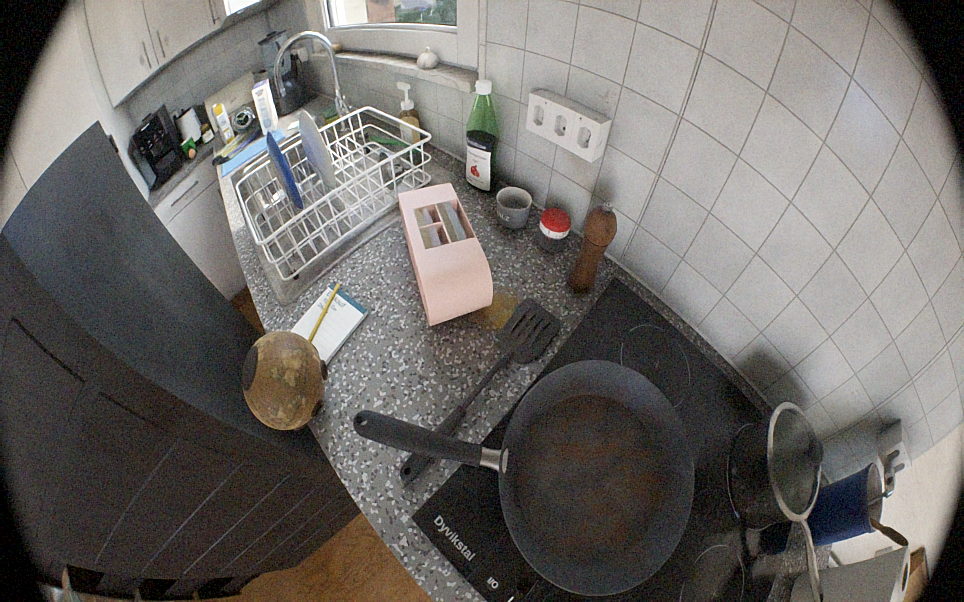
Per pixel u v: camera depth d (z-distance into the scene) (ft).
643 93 1.125
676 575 0.935
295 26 3.017
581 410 1.348
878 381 0.578
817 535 0.781
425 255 1.436
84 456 0.368
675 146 1.166
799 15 0.320
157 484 0.800
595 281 1.695
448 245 1.480
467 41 1.744
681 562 0.964
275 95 3.105
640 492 1.142
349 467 1.213
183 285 1.213
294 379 1.052
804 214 0.776
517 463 1.214
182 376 0.894
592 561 1.003
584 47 1.178
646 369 1.475
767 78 0.620
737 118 0.840
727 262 1.256
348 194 2.218
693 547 0.991
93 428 0.418
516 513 1.067
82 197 0.357
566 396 1.374
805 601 0.557
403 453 1.264
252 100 3.897
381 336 1.562
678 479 1.085
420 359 1.503
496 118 1.915
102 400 0.454
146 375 0.640
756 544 0.925
